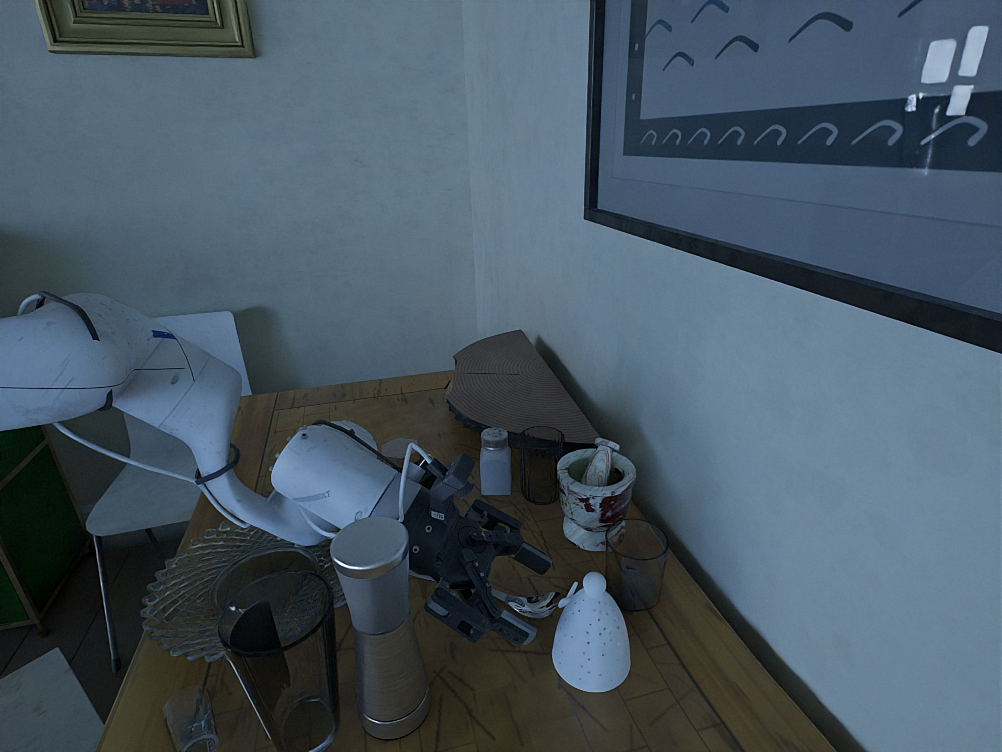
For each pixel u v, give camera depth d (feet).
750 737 1.573
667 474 2.451
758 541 1.890
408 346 6.281
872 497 1.417
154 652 1.921
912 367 1.267
